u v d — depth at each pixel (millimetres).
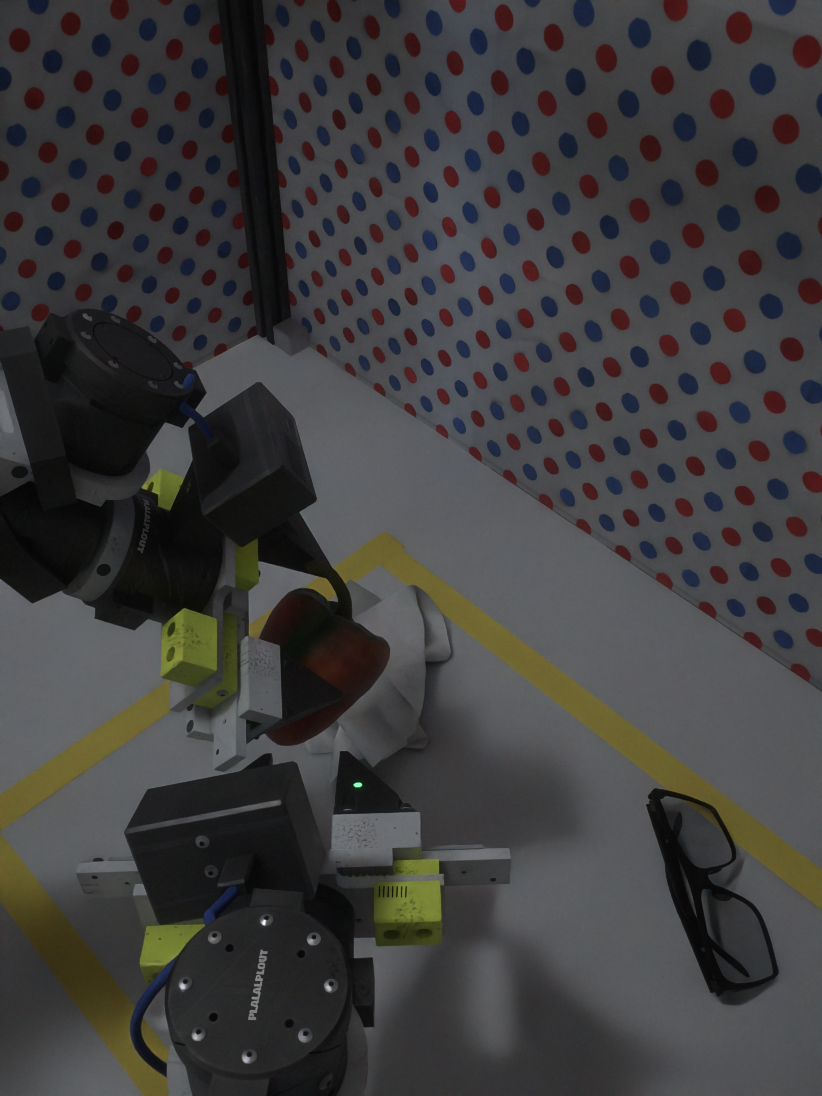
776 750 867
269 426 514
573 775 850
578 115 781
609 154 779
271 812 413
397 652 871
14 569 492
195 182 1063
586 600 972
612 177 788
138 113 977
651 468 918
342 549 1012
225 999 356
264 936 375
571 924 768
